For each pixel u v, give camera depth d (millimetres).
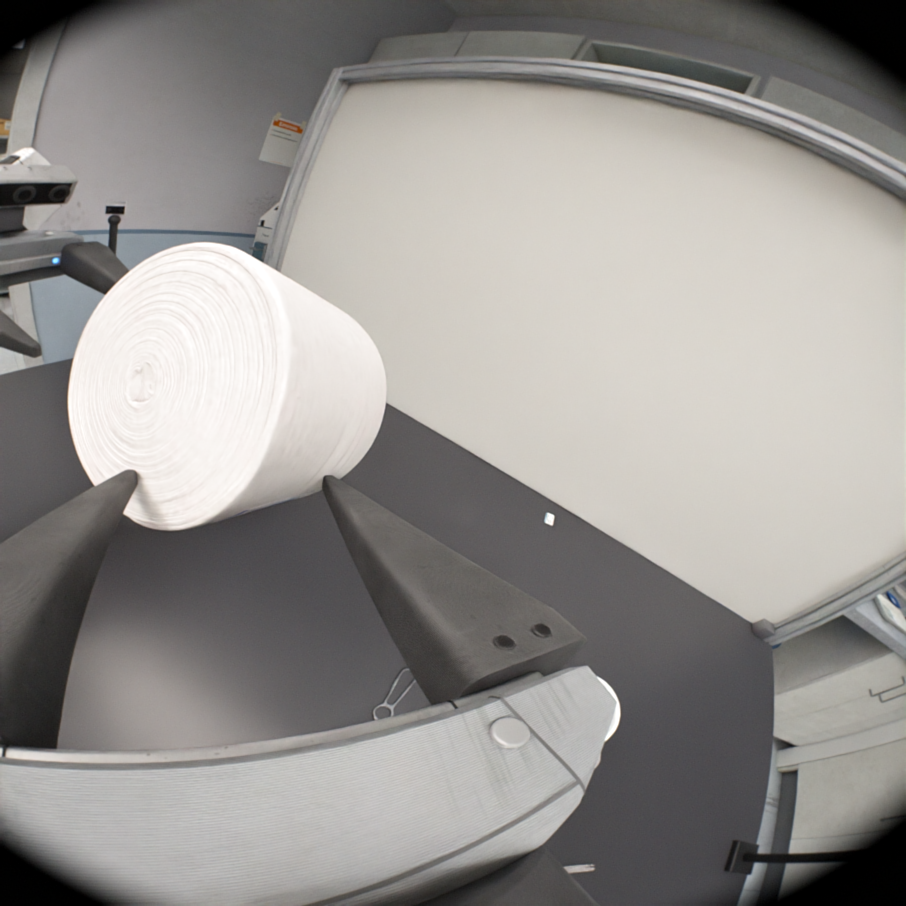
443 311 691
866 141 306
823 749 615
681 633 517
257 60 502
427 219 608
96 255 155
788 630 501
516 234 542
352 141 583
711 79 395
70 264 150
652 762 292
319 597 409
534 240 532
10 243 108
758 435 474
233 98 591
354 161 610
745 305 407
